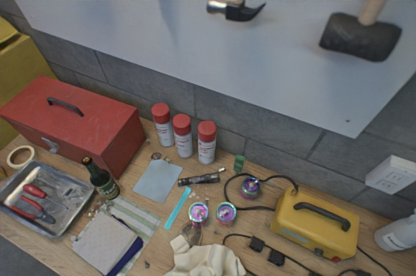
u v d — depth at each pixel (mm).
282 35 477
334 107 548
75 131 796
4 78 951
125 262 734
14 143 996
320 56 474
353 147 652
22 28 961
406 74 429
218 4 439
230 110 766
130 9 601
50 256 755
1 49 930
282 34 475
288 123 694
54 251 763
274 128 737
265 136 785
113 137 782
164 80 803
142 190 875
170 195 866
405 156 599
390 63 427
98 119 824
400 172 599
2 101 976
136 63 752
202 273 688
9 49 931
